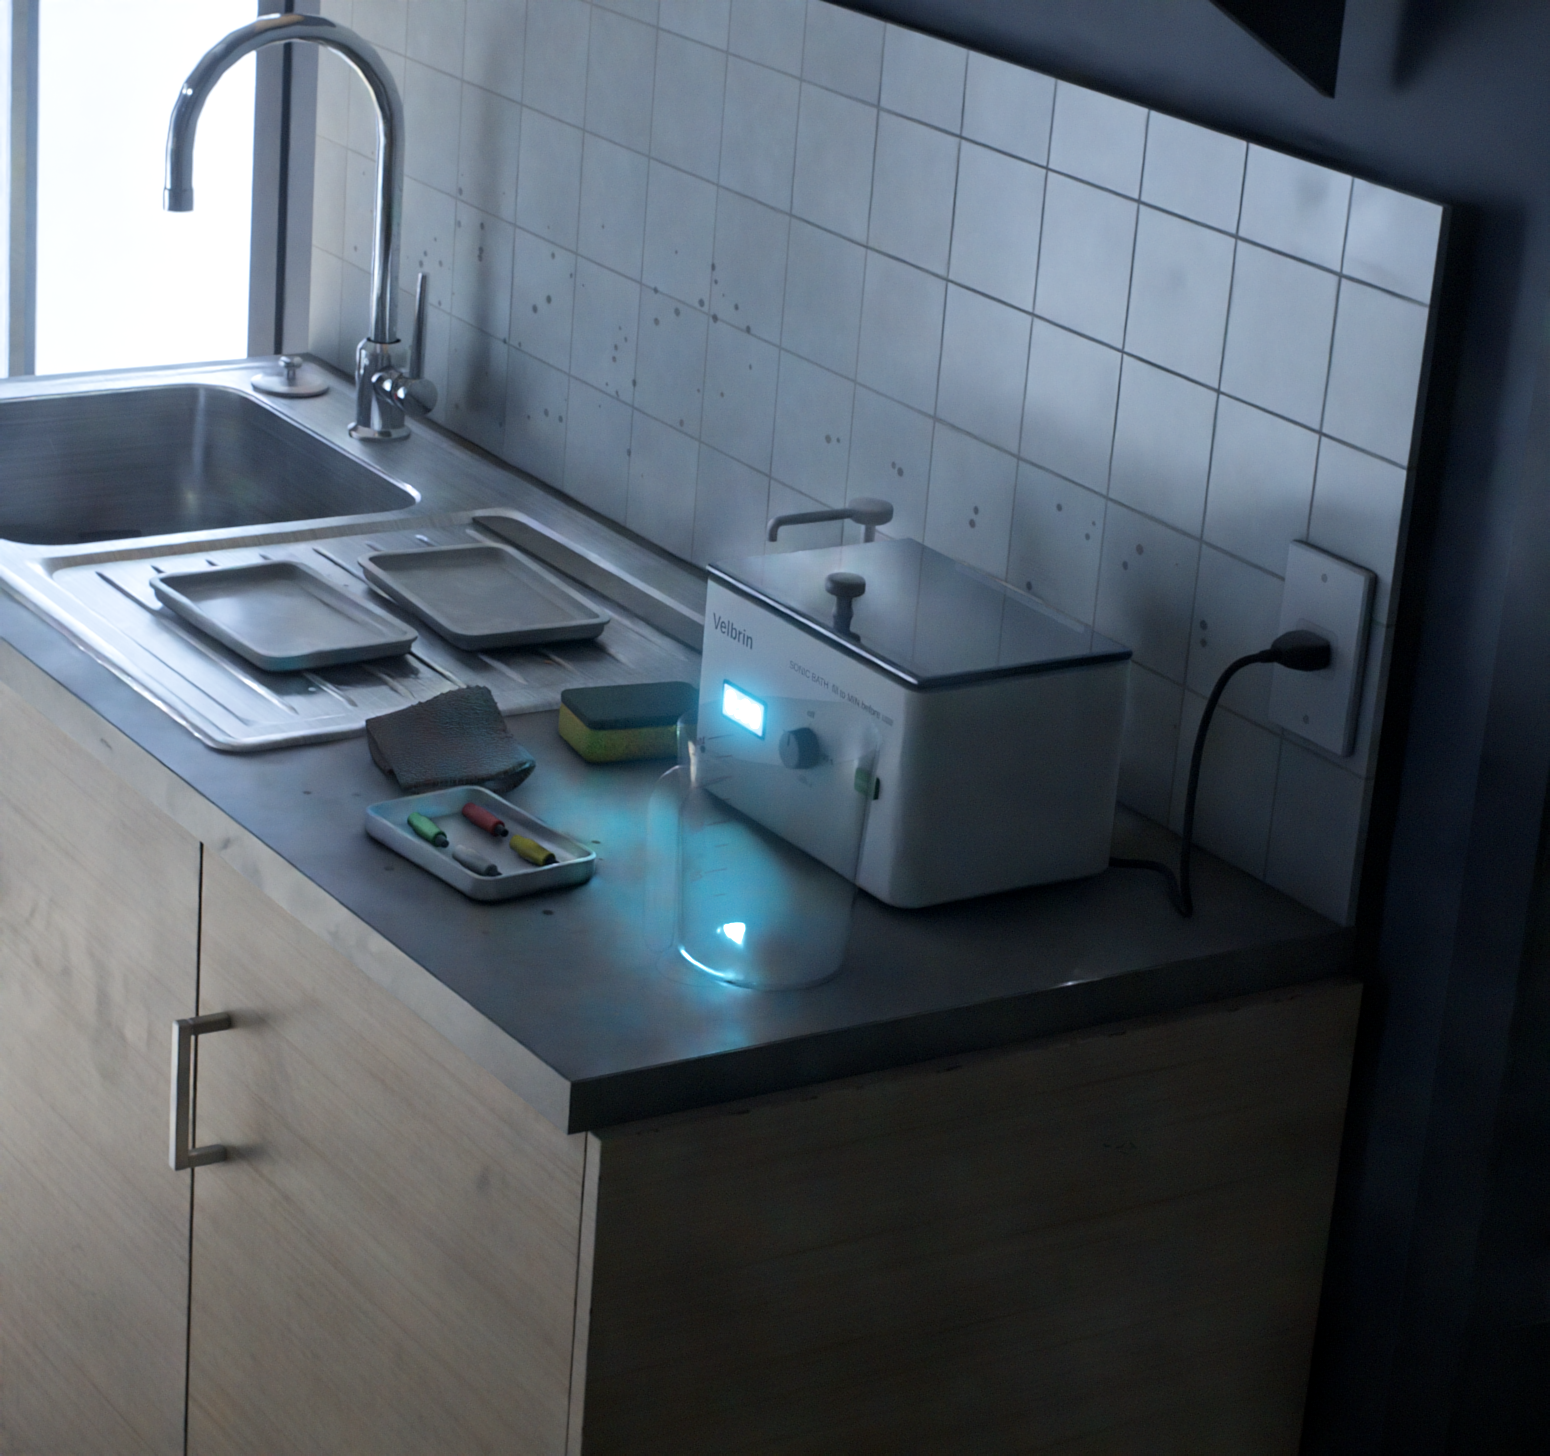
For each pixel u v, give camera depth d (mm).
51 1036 2883
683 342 3073
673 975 2354
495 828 2525
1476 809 2424
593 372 3194
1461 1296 2493
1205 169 2521
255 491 3464
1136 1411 2523
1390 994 2525
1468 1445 2537
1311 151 2484
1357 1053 2560
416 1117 2403
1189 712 2606
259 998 2572
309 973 2503
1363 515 2438
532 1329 2312
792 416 2958
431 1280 2415
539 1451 2325
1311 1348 2595
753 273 2977
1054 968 2407
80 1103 2853
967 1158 2369
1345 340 2431
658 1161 2239
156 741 2655
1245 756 2564
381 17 3416
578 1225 2249
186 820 2596
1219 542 2558
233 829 2536
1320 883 2517
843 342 2889
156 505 3497
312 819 2544
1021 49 2720
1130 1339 2498
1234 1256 2525
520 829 2538
